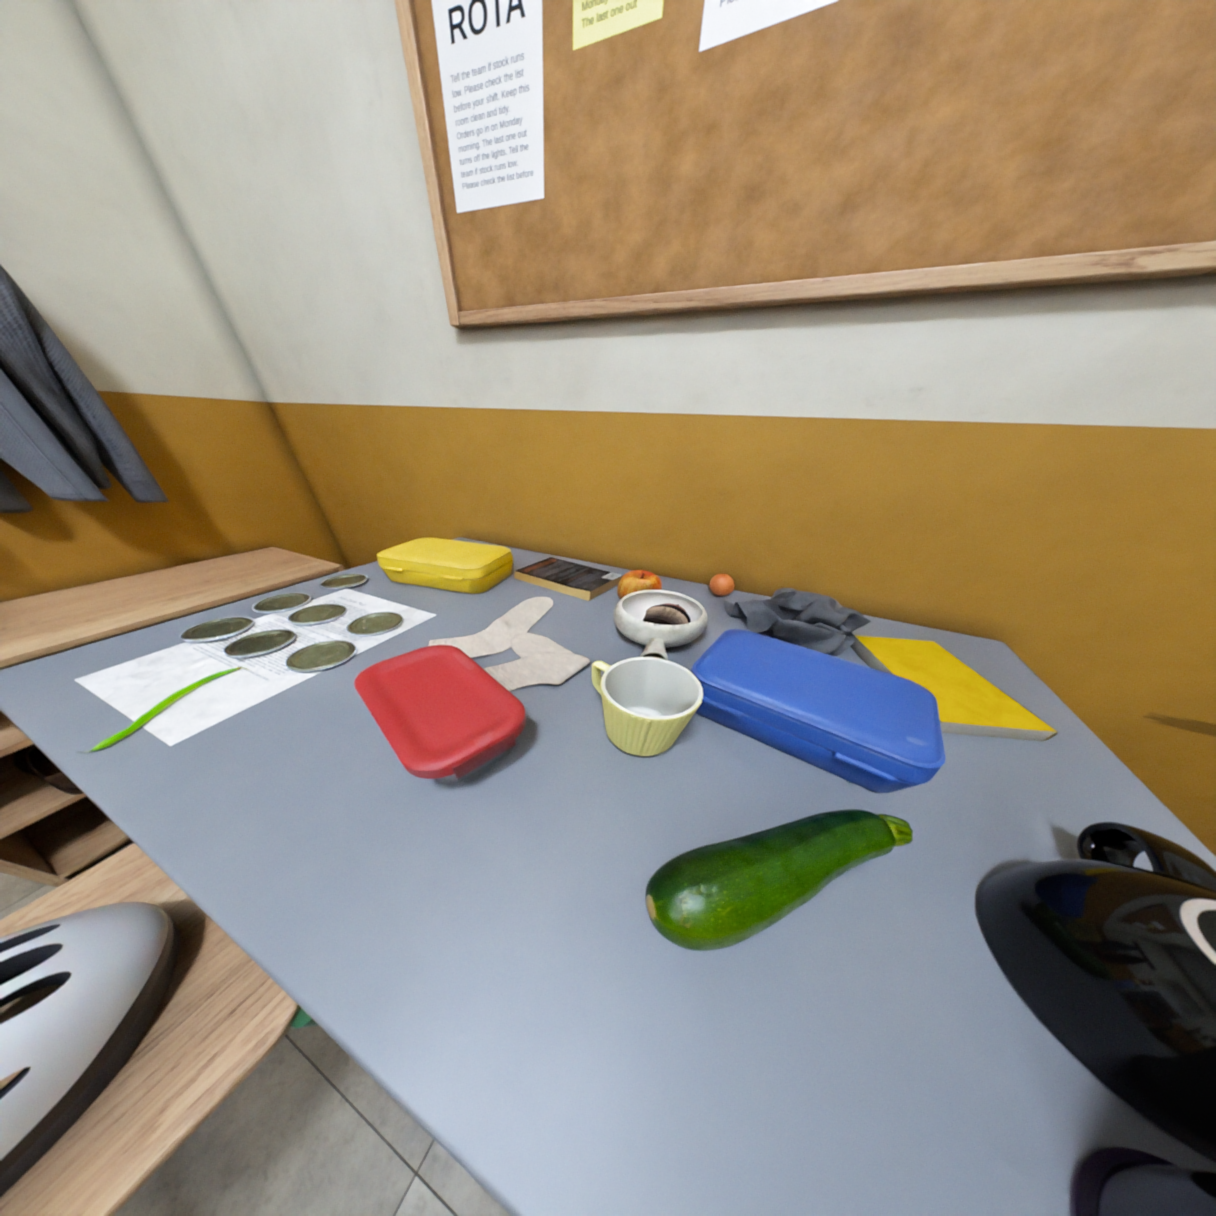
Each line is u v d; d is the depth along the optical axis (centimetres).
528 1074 16.3
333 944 20.0
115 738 31.2
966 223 34.5
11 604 69.0
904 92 31.9
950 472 46.5
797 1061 17.0
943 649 48.3
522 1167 14.3
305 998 18.1
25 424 57.8
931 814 28.6
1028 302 36.5
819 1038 17.6
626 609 53.7
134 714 34.4
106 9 55.7
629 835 26.1
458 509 87.9
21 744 59.0
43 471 61.8
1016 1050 17.6
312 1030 54.5
